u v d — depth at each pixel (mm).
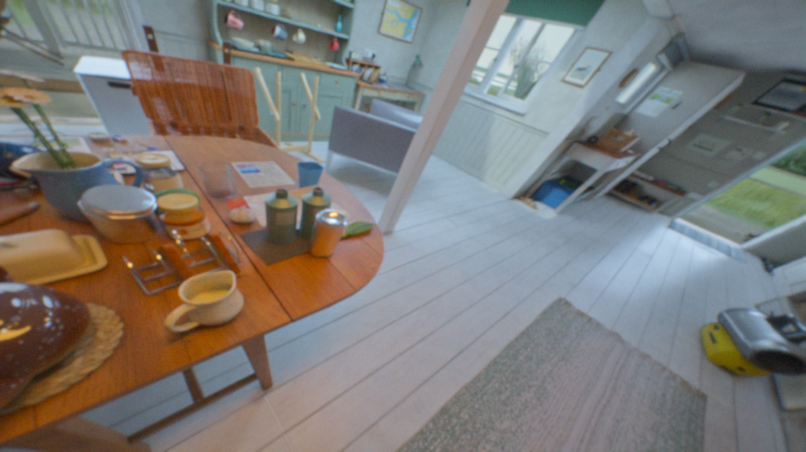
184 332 398
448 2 2734
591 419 1112
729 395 1410
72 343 305
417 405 998
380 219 1791
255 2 1904
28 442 402
